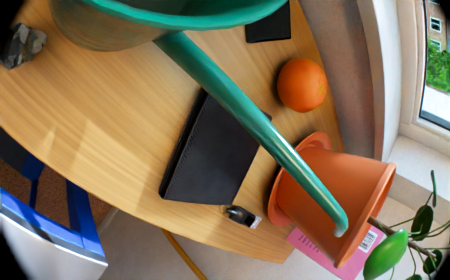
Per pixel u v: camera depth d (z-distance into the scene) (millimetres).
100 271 191
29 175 635
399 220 464
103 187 171
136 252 900
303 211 279
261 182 309
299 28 255
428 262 220
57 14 62
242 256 668
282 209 331
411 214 448
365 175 235
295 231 448
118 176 178
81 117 143
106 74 145
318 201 128
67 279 163
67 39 115
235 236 319
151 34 69
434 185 180
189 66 126
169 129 196
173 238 774
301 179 126
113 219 1124
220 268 677
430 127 342
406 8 204
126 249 942
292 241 435
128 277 834
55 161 136
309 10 257
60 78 122
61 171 142
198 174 212
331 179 261
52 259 147
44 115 121
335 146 439
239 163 242
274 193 312
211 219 272
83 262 174
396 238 137
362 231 317
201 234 270
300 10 246
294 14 242
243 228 324
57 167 138
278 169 325
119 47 111
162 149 198
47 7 93
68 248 163
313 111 335
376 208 318
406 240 145
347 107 379
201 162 209
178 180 200
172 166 206
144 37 76
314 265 538
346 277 328
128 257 906
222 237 300
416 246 191
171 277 740
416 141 405
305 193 281
